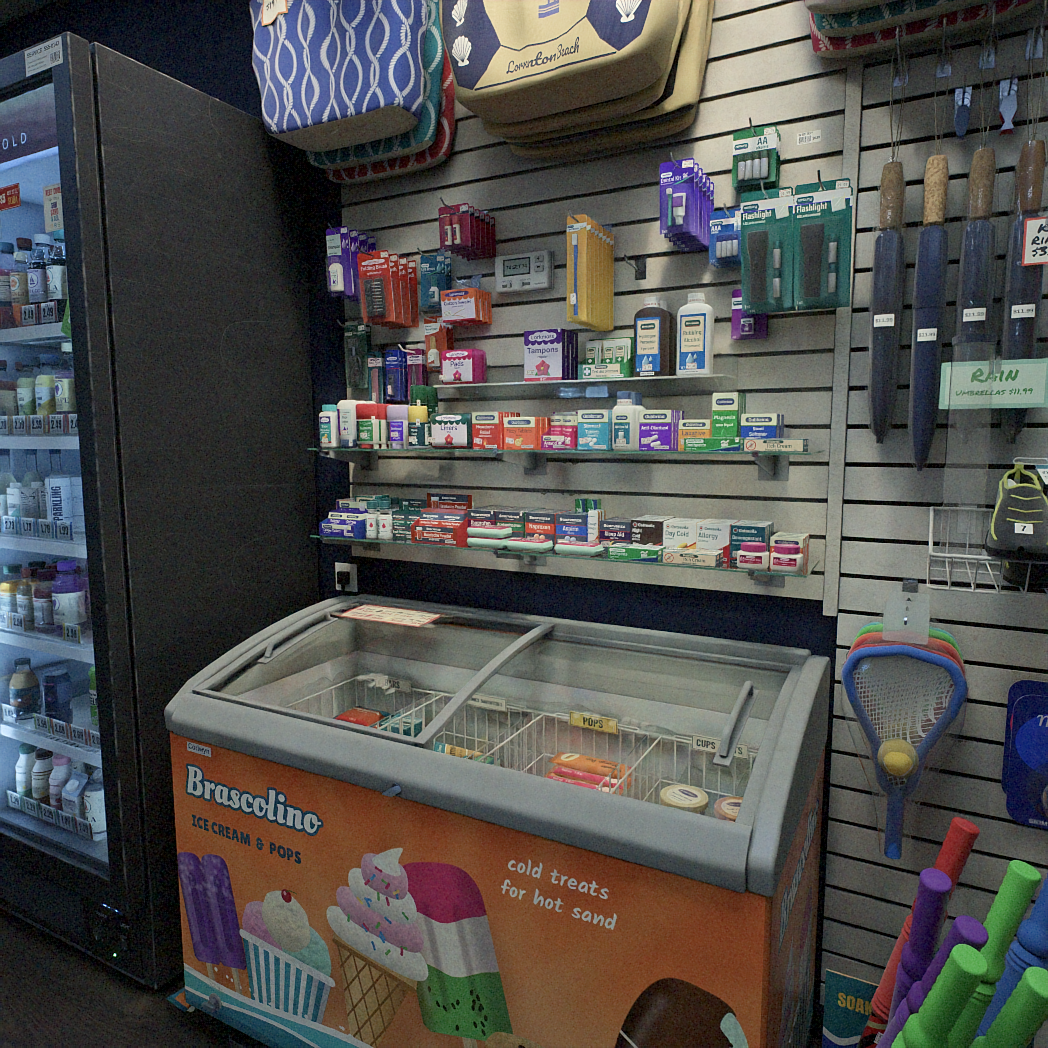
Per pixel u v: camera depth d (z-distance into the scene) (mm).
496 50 1446
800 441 1386
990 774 1461
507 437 1725
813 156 1507
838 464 1526
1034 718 1313
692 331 1532
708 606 1711
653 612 1775
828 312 1524
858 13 1335
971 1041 1076
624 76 1406
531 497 1876
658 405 1698
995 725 1448
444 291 1830
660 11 1311
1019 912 1024
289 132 1769
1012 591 1412
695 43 1472
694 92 1488
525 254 1786
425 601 2090
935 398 1337
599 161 1704
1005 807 1454
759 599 1655
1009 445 1390
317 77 1716
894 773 1278
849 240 1407
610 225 1714
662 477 1711
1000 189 1357
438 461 1998
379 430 1915
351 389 2112
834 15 1354
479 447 1740
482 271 1876
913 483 1472
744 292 1475
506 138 1684
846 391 1505
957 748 1483
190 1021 1748
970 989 881
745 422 1489
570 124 1575
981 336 1181
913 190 1421
